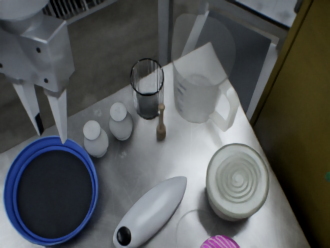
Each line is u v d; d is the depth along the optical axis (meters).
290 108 0.777
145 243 0.744
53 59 0.483
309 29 0.628
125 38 1.817
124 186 0.767
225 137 0.801
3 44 0.493
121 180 0.769
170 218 0.757
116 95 0.810
